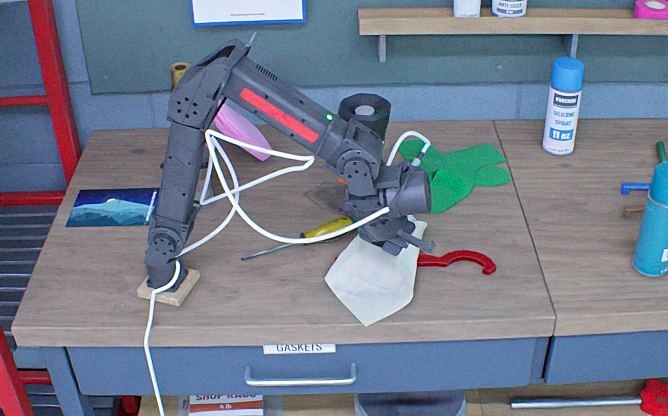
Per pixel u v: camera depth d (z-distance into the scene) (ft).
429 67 5.838
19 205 6.307
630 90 6.043
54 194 6.303
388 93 6.032
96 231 5.104
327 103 6.068
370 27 5.299
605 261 4.795
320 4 5.552
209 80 3.717
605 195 5.338
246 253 4.913
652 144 5.848
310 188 5.449
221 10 5.437
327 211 5.241
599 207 5.232
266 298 4.591
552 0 5.556
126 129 6.115
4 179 6.375
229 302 4.567
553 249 4.897
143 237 5.049
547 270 4.742
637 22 5.294
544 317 4.431
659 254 4.566
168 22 5.595
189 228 4.442
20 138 6.166
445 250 4.909
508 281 4.673
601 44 5.748
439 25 5.299
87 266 4.827
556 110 5.552
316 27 5.648
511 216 5.170
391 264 4.760
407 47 5.747
